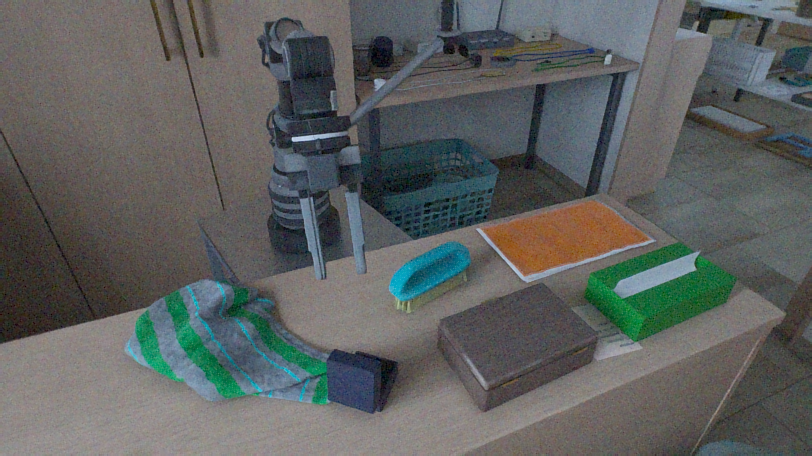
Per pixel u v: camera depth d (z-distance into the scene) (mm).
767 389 1518
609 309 718
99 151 1349
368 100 1166
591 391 619
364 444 557
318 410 594
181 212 1536
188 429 572
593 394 615
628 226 922
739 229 2264
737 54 3183
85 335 695
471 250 869
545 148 2665
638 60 1971
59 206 1381
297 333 700
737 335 703
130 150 1380
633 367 651
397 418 585
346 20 1433
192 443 557
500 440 572
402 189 2453
